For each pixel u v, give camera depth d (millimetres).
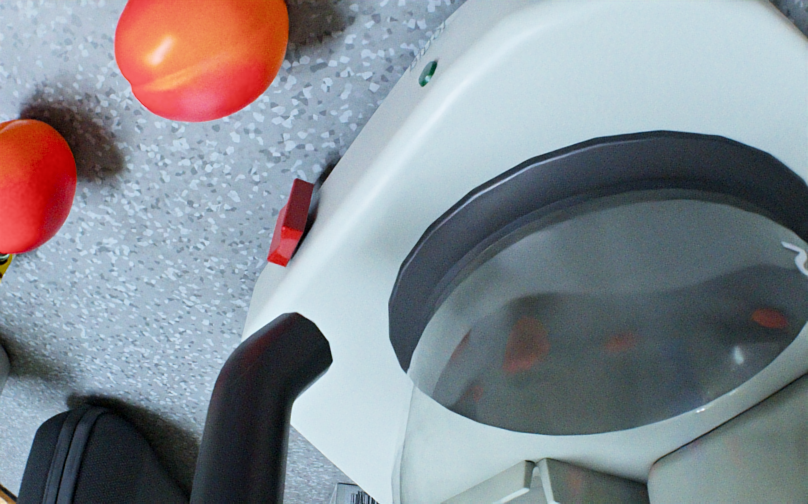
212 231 215
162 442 346
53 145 167
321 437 236
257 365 113
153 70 120
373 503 366
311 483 375
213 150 189
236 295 240
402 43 161
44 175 162
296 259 172
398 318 175
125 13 121
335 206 157
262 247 220
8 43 157
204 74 122
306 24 157
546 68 119
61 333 268
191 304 246
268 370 113
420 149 136
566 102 125
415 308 171
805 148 128
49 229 171
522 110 127
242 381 110
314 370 122
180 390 298
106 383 299
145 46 117
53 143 167
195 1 116
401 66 166
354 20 156
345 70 167
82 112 177
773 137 126
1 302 254
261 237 216
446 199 146
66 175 172
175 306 247
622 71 118
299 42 161
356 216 152
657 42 113
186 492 407
